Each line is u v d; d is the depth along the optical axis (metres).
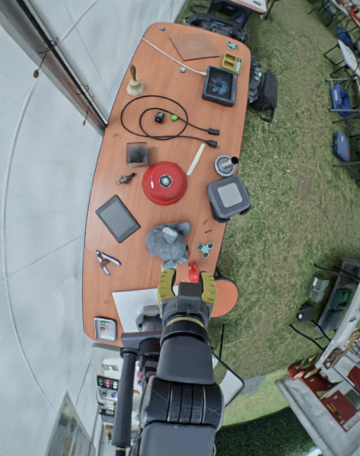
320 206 1.648
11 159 0.227
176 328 0.134
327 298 1.890
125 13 0.343
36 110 0.248
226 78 0.639
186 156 0.675
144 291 0.711
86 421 0.604
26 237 0.321
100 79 0.462
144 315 0.672
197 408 0.066
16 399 0.160
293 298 1.753
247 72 0.654
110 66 0.482
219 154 0.691
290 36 1.324
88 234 0.663
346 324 1.053
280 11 1.230
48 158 0.355
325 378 1.596
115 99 0.605
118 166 0.646
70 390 0.509
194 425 0.057
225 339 1.695
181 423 0.058
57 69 0.239
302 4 1.205
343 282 1.687
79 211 0.630
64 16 0.150
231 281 1.092
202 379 0.087
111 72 0.515
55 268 0.484
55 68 0.232
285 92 1.428
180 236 0.667
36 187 0.334
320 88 1.478
